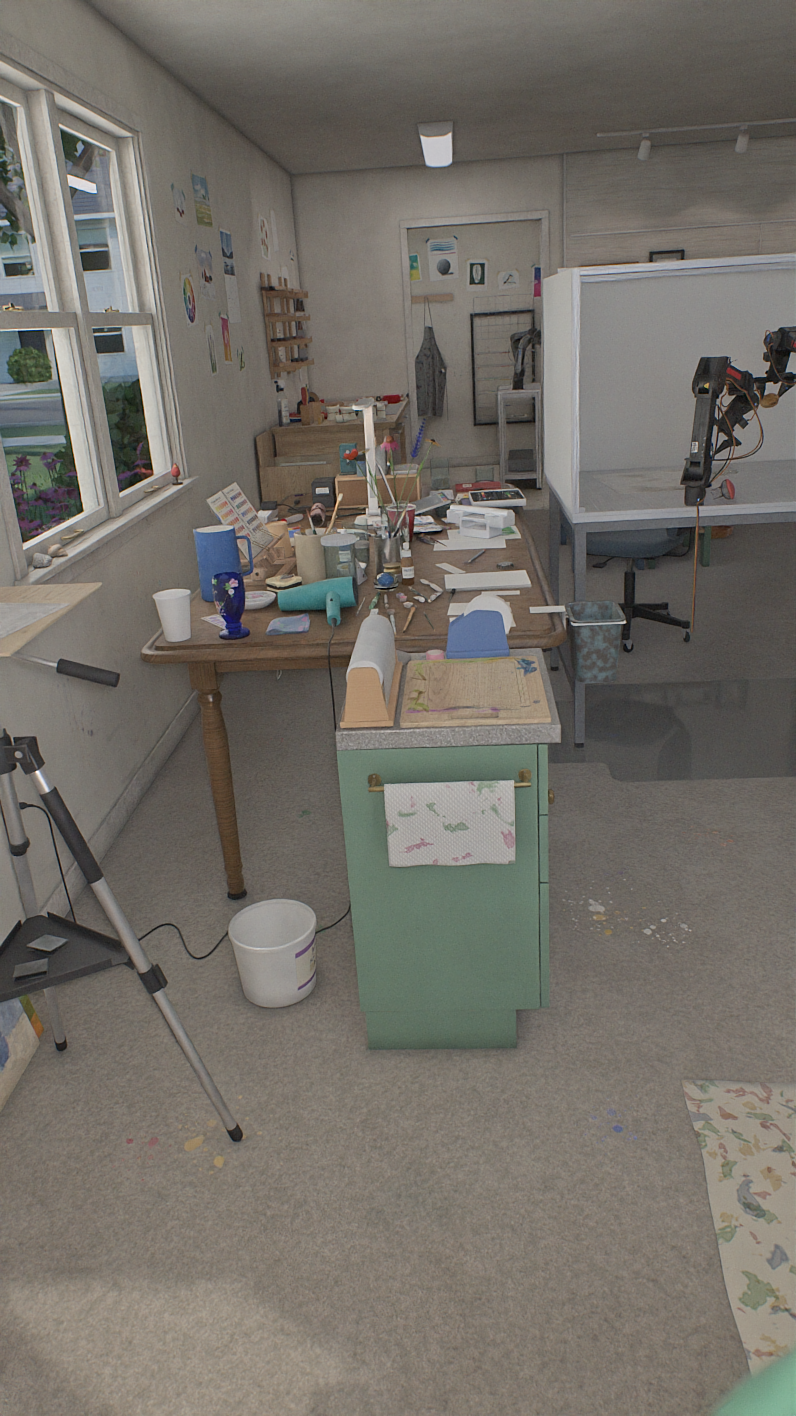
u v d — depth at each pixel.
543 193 6.843
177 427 3.919
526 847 1.902
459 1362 1.462
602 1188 1.735
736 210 6.784
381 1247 1.652
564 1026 2.132
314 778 3.375
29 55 2.631
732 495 3.191
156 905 2.684
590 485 3.638
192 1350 1.504
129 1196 1.781
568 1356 1.461
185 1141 1.894
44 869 2.563
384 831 1.905
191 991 2.325
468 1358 1.467
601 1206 1.700
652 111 5.458
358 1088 1.997
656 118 5.674
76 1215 1.750
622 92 4.919
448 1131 1.878
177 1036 1.794
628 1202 1.705
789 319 3.729
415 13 3.425
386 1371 1.456
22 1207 1.773
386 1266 1.618
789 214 6.775
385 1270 1.611
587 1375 1.433
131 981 2.375
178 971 2.401
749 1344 1.459
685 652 4.350
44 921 1.868
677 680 4.035
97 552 2.984
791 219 6.772
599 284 3.710
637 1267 1.589
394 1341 1.498
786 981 2.227
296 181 6.897
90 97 3.068
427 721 1.833
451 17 3.498
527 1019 2.161
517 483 8.903
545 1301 1.544
